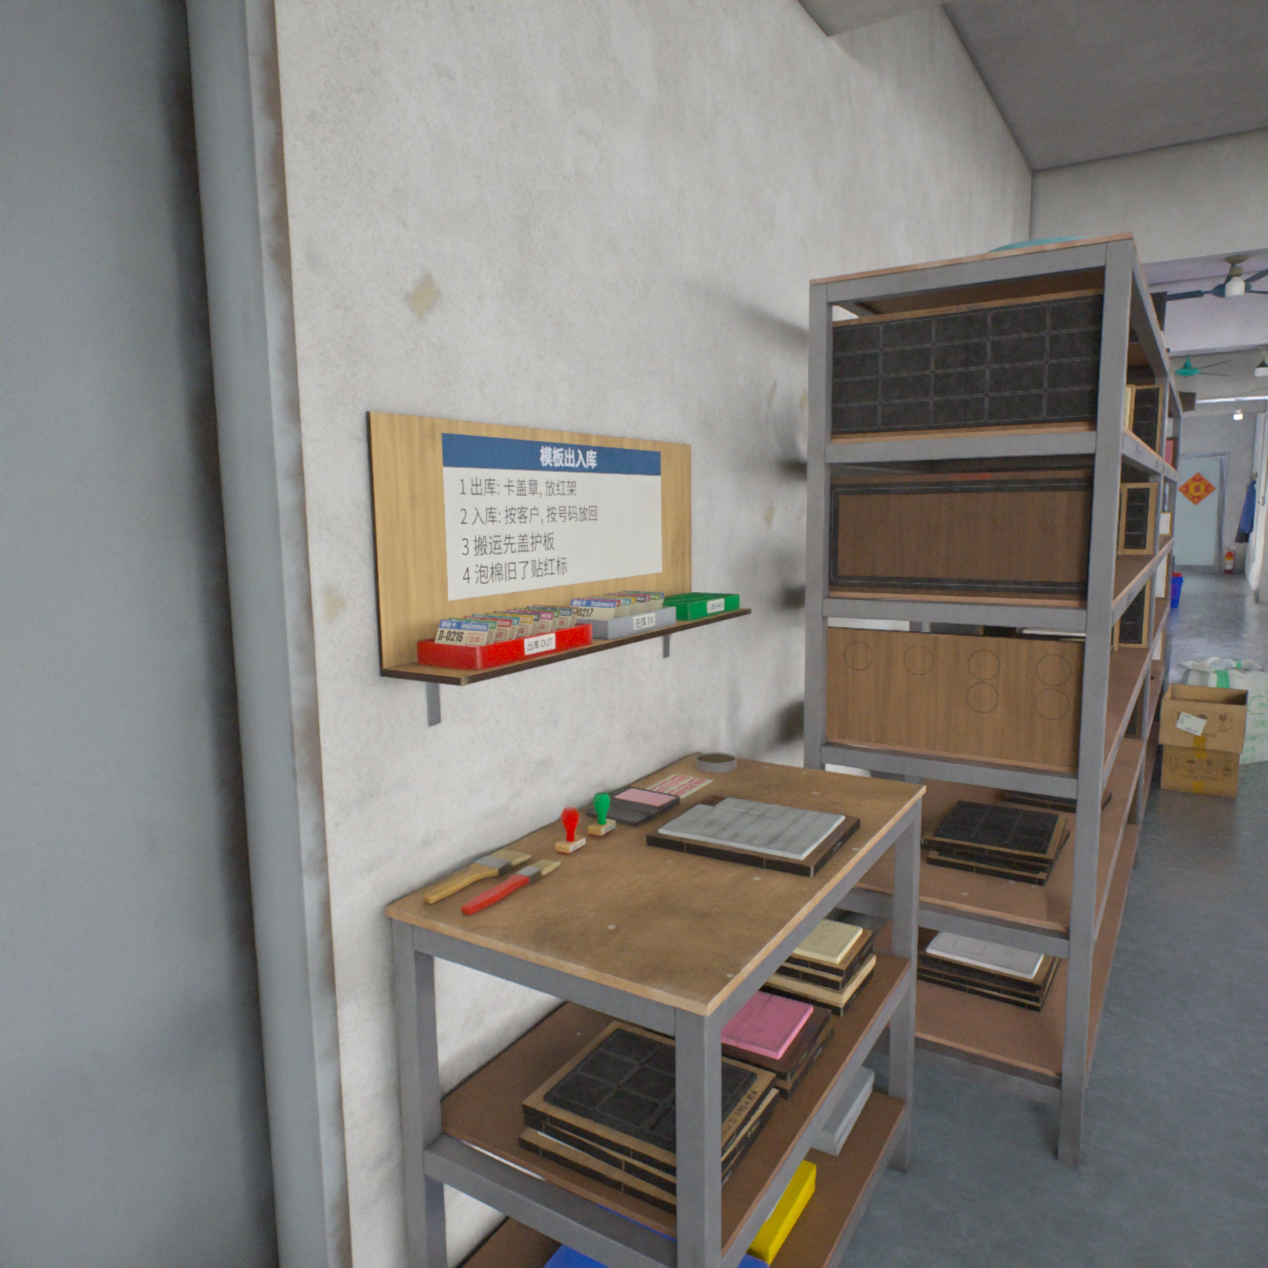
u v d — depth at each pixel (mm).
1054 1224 1716
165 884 1105
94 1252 1058
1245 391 11387
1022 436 1747
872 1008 1616
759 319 2201
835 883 1349
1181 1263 1625
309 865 1158
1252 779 4415
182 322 1081
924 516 1908
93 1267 1059
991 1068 1933
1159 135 4597
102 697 1028
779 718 2459
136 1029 1085
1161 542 4129
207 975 1160
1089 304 1696
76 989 1023
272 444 1080
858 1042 1522
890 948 2436
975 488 1841
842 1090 1456
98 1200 1059
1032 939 1852
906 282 1824
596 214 1608
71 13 958
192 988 1144
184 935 1130
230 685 1163
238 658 1165
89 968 1034
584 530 1617
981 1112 2034
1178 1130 1967
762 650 2336
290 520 1103
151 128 1036
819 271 2509
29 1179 993
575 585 1605
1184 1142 1930
